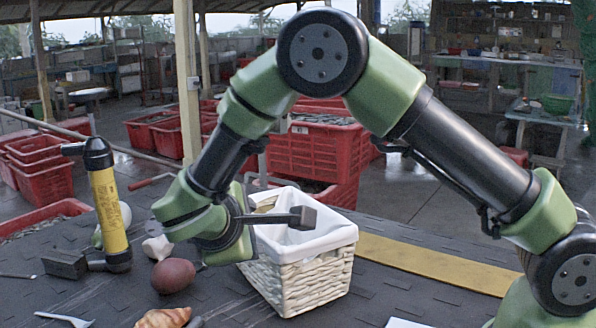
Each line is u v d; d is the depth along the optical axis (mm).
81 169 3755
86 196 3076
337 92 268
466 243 920
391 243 868
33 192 2738
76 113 5890
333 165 1984
